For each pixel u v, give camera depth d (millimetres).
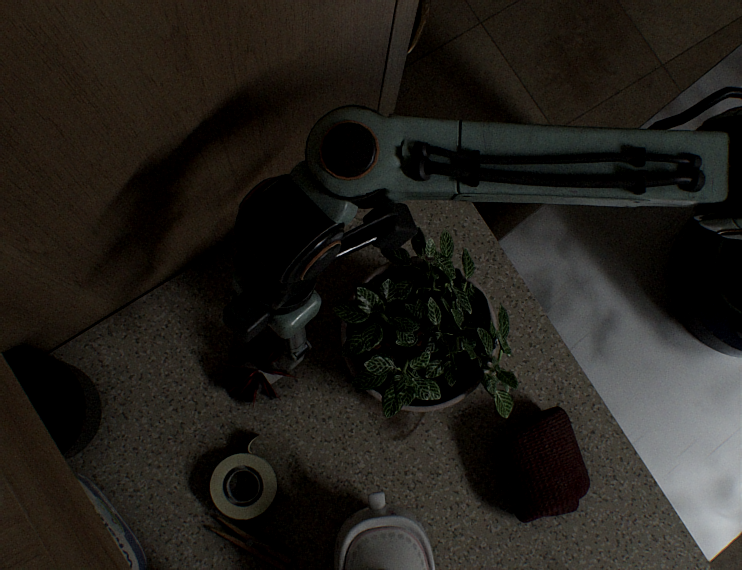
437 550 860
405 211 657
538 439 823
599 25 1907
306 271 543
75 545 275
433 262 778
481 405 881
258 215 535
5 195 504
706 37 1913
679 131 526
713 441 1022
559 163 521
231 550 853
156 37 442
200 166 648
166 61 472
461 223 904
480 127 526
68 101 449
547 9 1907
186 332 878
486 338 714
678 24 1915
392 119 524
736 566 1767
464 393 763
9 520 246
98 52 423
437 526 863
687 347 1035
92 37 408
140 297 889
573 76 1889
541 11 1905
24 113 434
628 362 1030
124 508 854
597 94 1886
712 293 998
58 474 302
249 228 539
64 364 781
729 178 523
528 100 1878
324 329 884
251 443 867
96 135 503
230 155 664
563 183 518
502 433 878
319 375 878
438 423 877
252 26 493
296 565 853
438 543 861
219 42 487
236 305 635
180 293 883
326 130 526
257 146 681
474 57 1885
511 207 1846
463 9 1899
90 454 859
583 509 871
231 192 749
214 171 676
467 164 525
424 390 734
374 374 723
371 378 750
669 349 1034
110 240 680
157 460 861
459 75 1879
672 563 868
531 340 891
